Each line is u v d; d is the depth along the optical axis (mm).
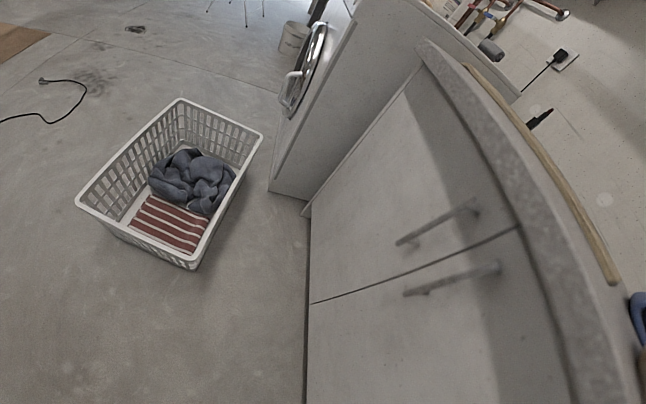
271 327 824
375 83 637
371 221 562
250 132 947
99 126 909
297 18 2896
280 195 1165
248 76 1601
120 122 972
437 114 420
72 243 648
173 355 637
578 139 491
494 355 219
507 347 209
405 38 516
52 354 465
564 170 524
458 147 358
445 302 313
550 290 164
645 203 319
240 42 1848
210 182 966
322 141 848
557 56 534
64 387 439
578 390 114
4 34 845
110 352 554
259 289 883
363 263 548
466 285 288
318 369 600
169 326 678
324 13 929
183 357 647
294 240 1066
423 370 305
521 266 224
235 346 736
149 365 588
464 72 400
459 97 327
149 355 604
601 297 138
